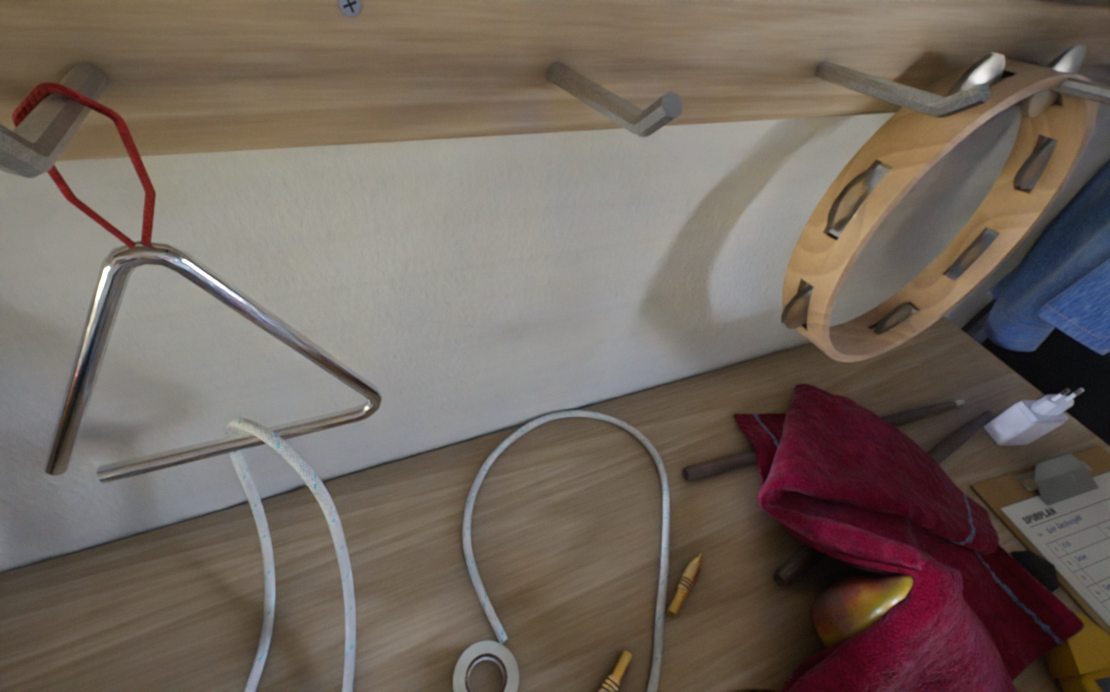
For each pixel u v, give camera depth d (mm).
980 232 477
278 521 406
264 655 340
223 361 303
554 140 282
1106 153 592
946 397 613
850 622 356
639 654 377
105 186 212
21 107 139
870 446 502
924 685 330
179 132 190
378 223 276
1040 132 404
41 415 280
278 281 278
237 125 196
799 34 270
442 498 438
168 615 353
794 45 274
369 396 283
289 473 412
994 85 321
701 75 264
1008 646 414
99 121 178
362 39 192
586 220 337
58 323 246
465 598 387
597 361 476
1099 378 773
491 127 239
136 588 361
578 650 373
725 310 503
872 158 346
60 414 214
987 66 315
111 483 340
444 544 412
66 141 132
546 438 494
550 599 395
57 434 220
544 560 414
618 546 431
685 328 497
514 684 346
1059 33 358
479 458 469
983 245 474
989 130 454
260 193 239
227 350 298
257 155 227
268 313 220
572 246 350
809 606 419
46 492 323
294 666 343
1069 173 408
